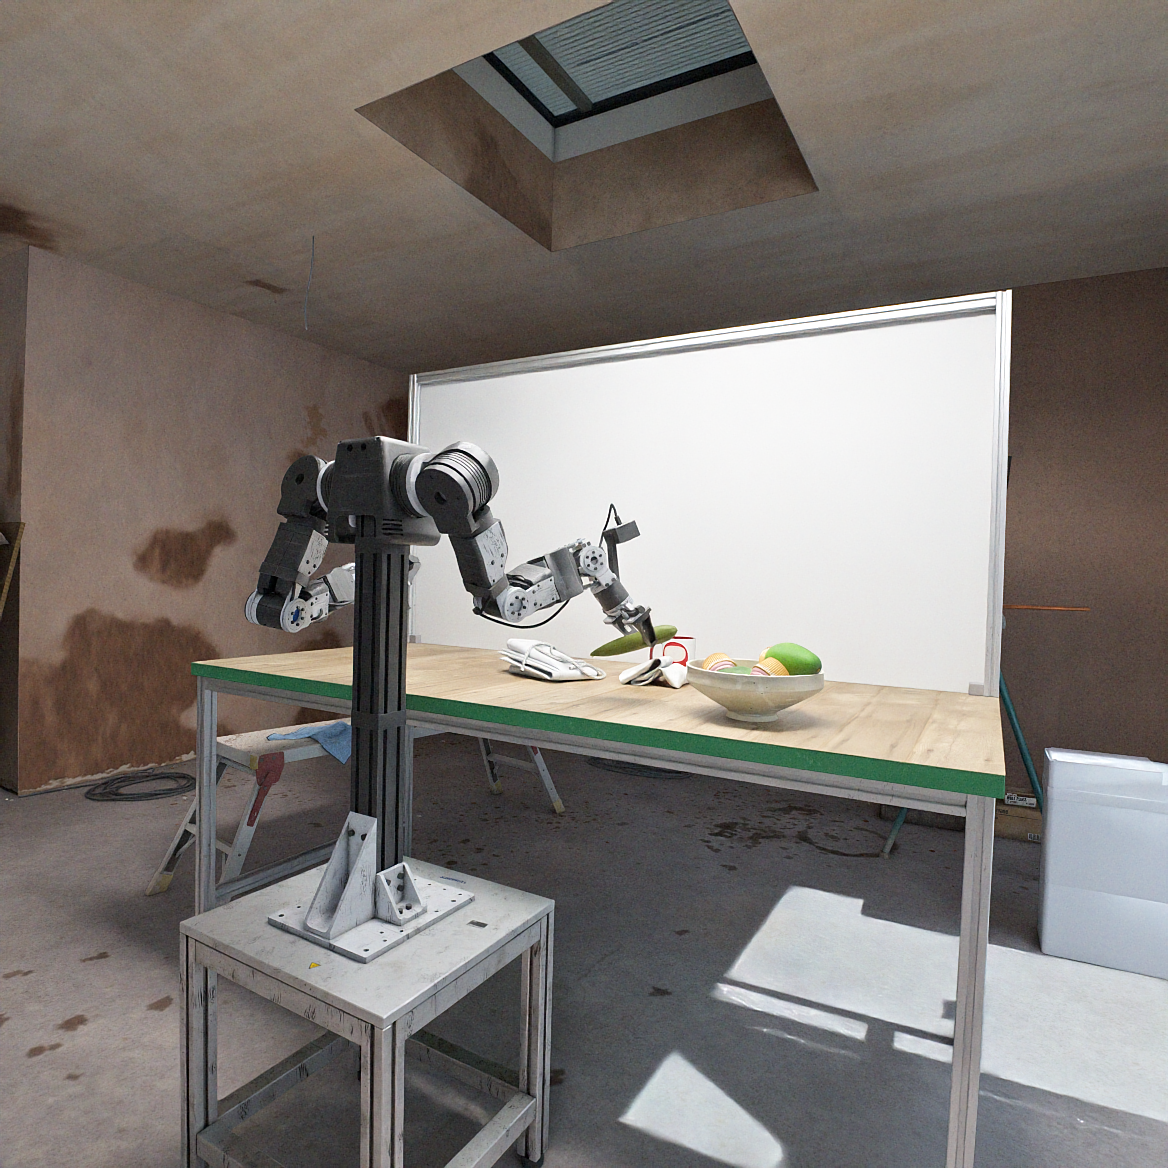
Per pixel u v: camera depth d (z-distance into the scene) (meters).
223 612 3.929
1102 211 2.545
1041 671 3.192
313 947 1.066
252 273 3.344
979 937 0.947
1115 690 3.053
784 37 1.780
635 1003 1.744
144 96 2.062
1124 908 1.925
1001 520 1.566
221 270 3.315
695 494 1.944
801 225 2.752
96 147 2.323
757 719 1.237
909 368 1.683
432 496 1.072
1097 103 1.967
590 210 2.954
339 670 1.712
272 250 3.094
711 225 2.778
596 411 2.091
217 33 1.808
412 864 1.384
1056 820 2.000
